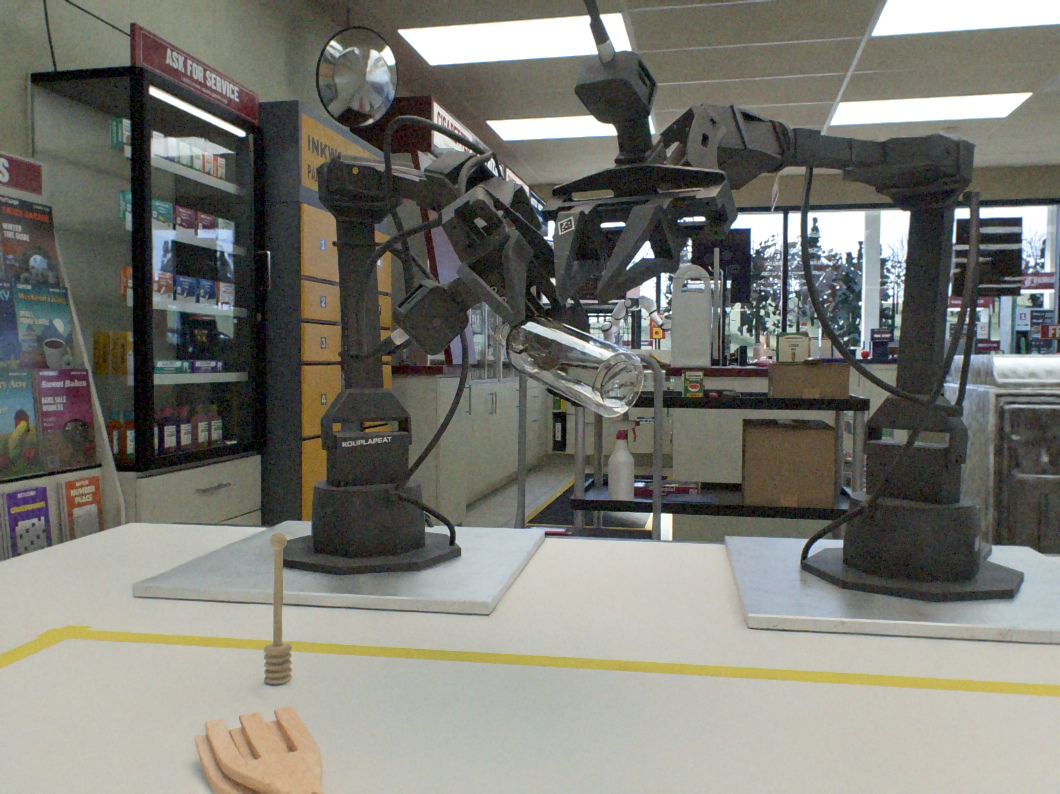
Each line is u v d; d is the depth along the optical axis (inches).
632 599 35.47
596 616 33.08
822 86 222.32
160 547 44.78
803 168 316.63
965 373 34.99
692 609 34.08
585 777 20.29
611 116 26.15
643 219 24.61
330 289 136.31
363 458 40.24
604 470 306.63
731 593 36.46
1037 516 94.71
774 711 24.18
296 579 36.21
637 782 20.06
